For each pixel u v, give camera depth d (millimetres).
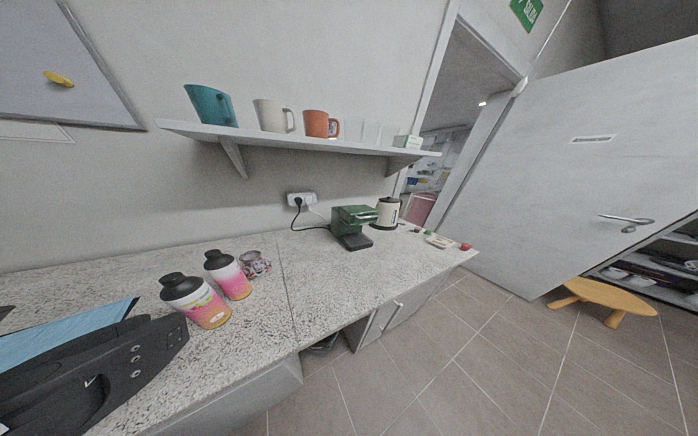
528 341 929
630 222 790
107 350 142
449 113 2716
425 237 735
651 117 689
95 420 132
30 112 305
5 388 113
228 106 299
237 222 633
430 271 497
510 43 733
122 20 299
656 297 1236
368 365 787
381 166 817
